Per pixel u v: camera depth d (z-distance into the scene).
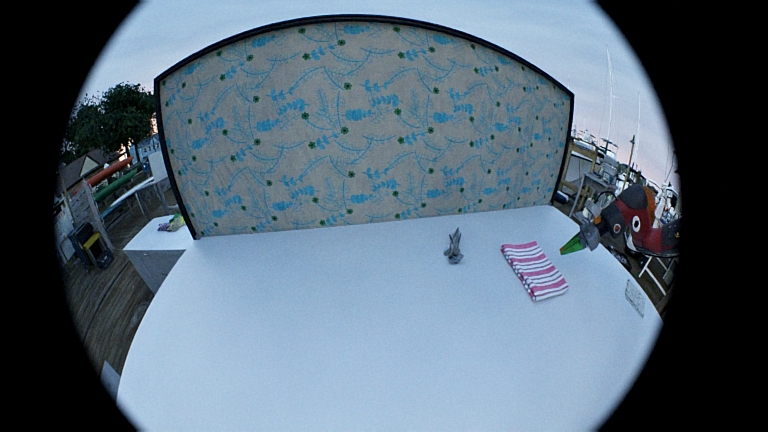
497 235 0.599
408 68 0.442
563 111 0.523
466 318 0.347
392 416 0.192
